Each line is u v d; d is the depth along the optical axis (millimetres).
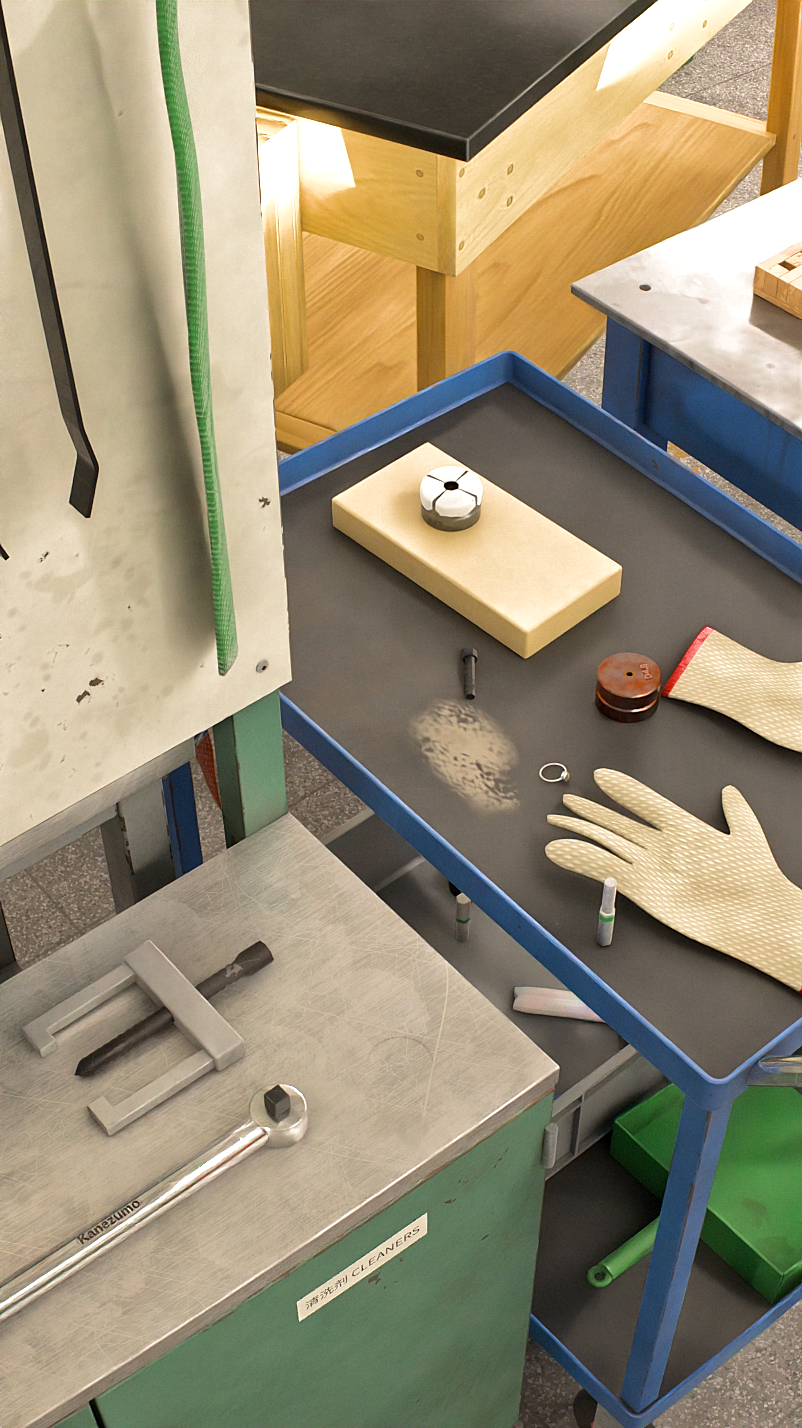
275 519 1240
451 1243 1361
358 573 1665
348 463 1768
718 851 1421
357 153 1995
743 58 3932
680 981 1361
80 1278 1192
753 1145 1895
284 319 2145
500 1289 1482
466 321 2156
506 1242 1429
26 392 1048
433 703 1556
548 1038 1986
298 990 1349
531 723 1539
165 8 889
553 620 1584
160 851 1519
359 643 1605
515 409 1820
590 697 1557
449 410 1823
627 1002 1350
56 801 1258
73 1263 1178
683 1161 1360
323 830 2476
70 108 956
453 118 1926
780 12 2815
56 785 1249
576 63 2050
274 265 2081
